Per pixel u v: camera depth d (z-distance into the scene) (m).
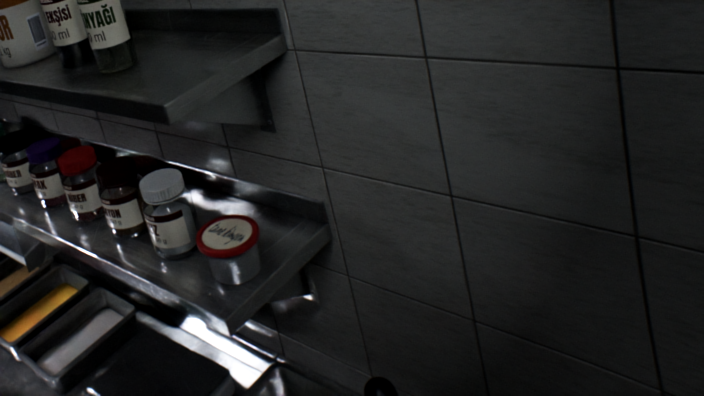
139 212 1.213
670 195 0.727
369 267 1.087
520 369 0.951
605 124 0.745
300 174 1.120
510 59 0.792
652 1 0.671
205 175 1.303
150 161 1.372
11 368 1.611
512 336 0.940
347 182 1.050
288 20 1.012
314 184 1.105
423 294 1.027
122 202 1.199
